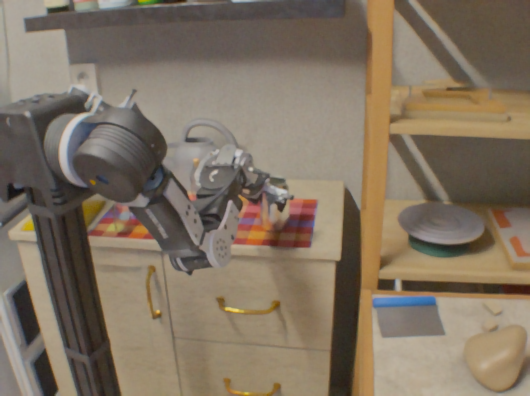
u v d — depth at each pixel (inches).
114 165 25.09
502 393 30.19
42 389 58.23
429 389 31.21
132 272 48.14
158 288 47.94
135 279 48.42
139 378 53.88
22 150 28.00
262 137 56.88
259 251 43.77
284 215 45.22
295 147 56.65
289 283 45.09
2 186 30.20
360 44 50.88
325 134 55.43
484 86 50.10
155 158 27.13
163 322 49.54
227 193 34.43
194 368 51.31
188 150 54.12
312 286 44.79
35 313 57.03
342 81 52.77
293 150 56.84
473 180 54.33
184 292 47.57
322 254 42.80
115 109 26.74
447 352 34.27
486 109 38.10
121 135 25.85
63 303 33.54
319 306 45.51
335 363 67.79
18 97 60.29
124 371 53.88
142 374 53.53
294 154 57.00
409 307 38.71
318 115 54.72
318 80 53.20
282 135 56.37
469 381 31.49
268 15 43.91
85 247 33.17
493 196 54.59
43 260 32.72
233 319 47.81
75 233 32.15
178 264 32.59
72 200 29.03
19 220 61.99
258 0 44.42
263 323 47.38
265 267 44.86
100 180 26.94
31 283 50.87
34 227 31.81
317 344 47.28
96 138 25.78
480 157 53.16
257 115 55.96
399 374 32.71
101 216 50.59
